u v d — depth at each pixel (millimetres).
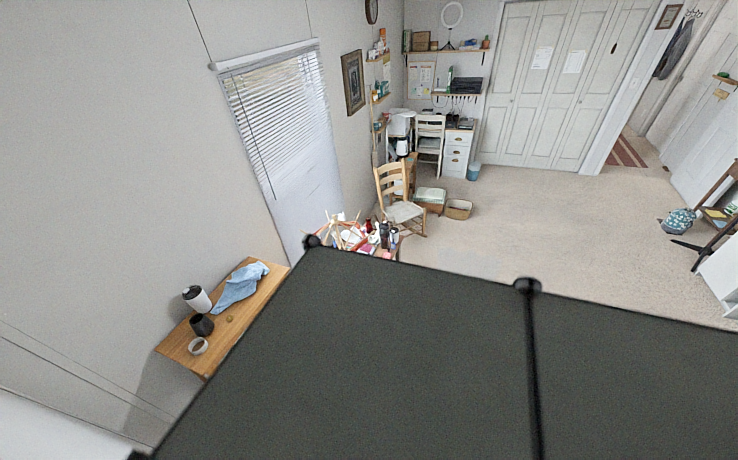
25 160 758
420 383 256
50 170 807
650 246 2841
